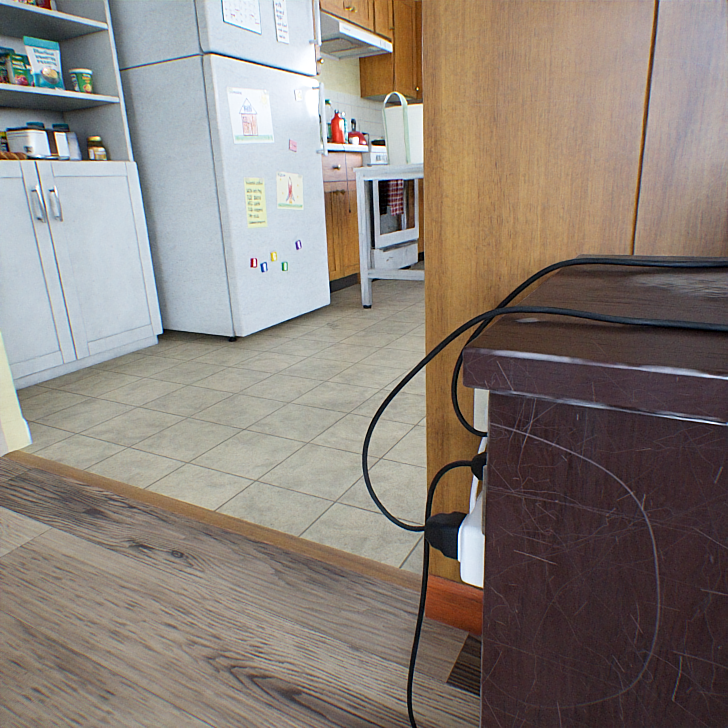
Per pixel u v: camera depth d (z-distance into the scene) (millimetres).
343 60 4451
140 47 2359
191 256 2566
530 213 672
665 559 296
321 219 3006
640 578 305
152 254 2682
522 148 655
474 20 640
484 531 357
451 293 750
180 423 1742
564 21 599
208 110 2302
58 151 2225
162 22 2270
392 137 3016
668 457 280
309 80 2777
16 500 1342
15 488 1397
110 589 1025
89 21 2173
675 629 304
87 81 2272
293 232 2800
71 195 2171
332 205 3437
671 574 296
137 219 2439
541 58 619
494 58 642
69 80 2428
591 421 293
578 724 353
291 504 1272
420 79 4931
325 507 1254
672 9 553
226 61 2276
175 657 869
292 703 783
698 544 285
